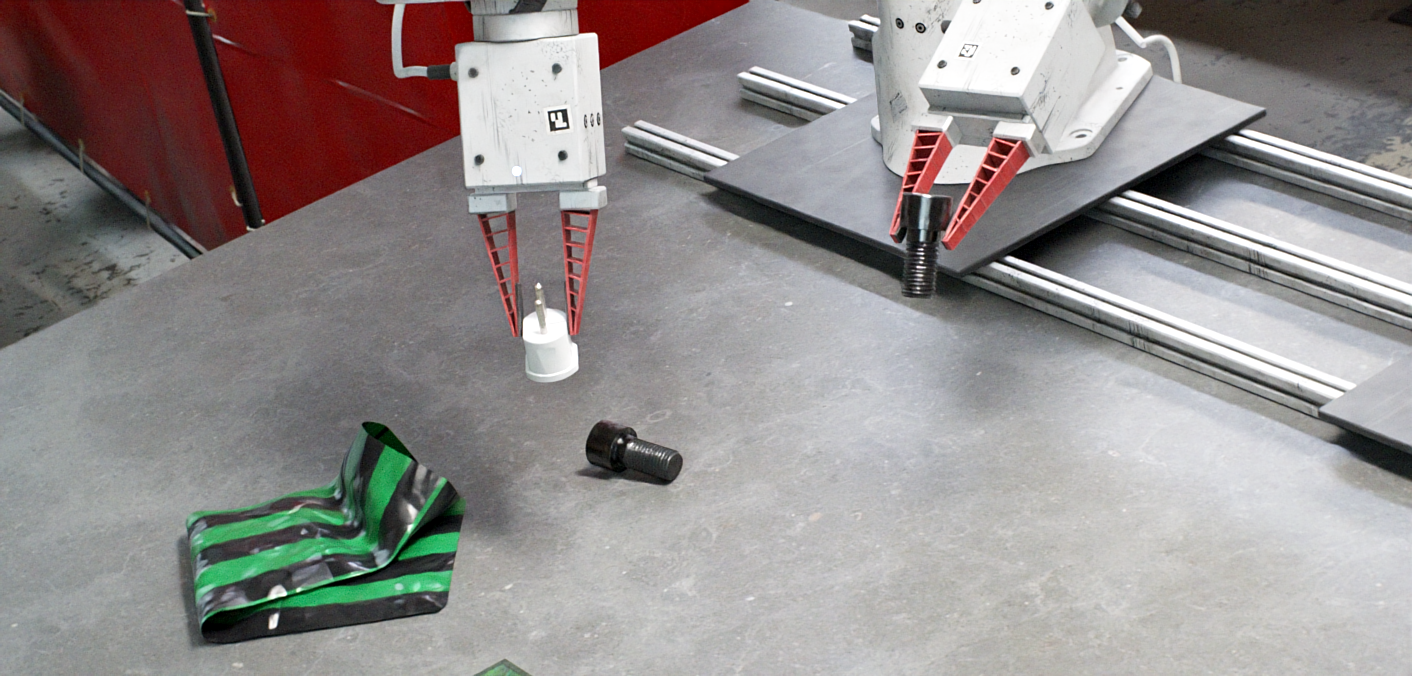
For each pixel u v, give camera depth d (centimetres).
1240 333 203.3
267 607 194.9
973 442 197.8
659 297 225.0
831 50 259.7
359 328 230.3
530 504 202.0
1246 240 211.0
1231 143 224.7
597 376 216.0
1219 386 197.8
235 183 409.8
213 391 225.8
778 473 199.2
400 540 197.8
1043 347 207.0
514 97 187.9
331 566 197.1
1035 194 221.5
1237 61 458.9
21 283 475.5
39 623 200.6
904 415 202.6
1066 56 189.3
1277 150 221.6
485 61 188.0
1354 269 203.5
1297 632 171.8
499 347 223.0
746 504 196.5
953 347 209.5
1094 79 231.8
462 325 227.3
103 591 202.7
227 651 192.9
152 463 217.6
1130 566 181.3
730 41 265.9
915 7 221.7
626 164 247.2
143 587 202.2
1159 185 225.1
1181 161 227.9
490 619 190.3
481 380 218.9
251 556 198.5
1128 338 204.5
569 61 186.9
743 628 183.8
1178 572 179.7
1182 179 225.2
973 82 188.0
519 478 205.3
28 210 501.4
